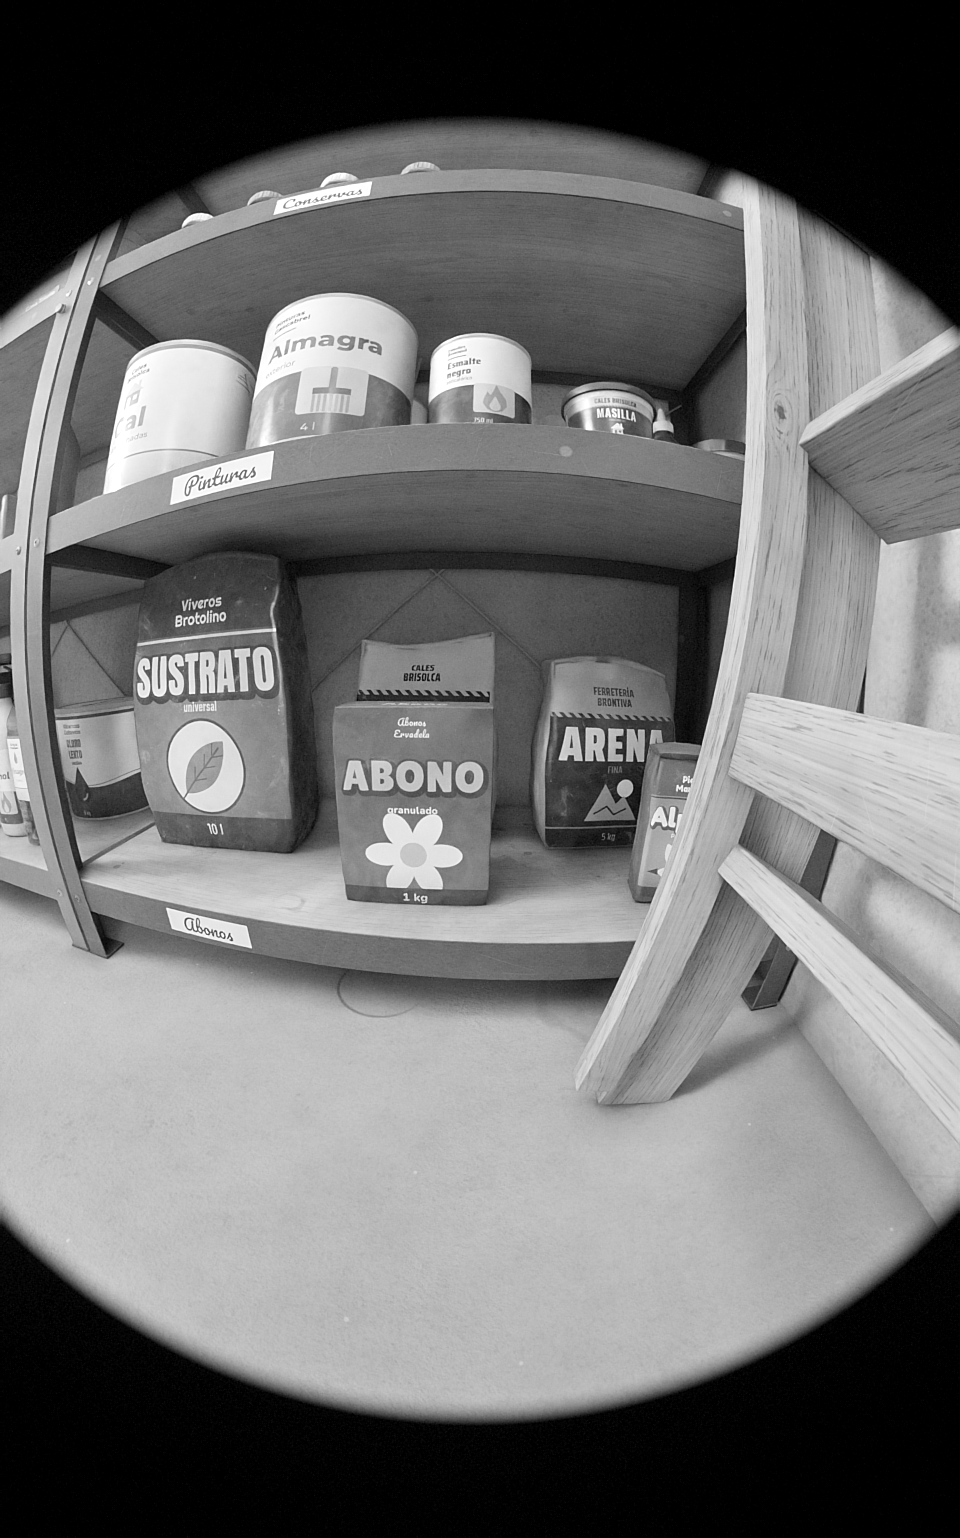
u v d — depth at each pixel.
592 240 0.263
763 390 0.148
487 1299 0.143
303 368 0.267
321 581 0.682
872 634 0.290
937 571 0.201
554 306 0.393
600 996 0.453
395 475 0.350
